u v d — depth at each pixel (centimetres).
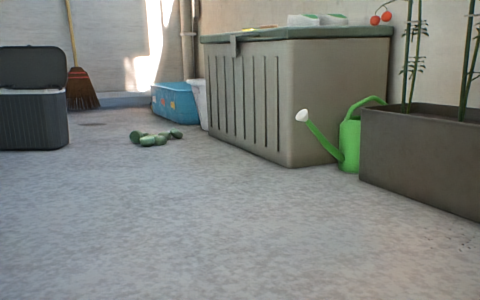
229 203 124.5
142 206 123.8
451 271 85.3
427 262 88.8
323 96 157.3
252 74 172.2
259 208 120.0
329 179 145.0
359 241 98.5
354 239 99.6
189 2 335.5
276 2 236.1
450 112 136.8
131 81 339.9
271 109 163.6
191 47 342.4
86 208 123.5
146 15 335.3
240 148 192.6
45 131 195.1
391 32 162.7
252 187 138.4
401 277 83.2
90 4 319.1
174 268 88.2
